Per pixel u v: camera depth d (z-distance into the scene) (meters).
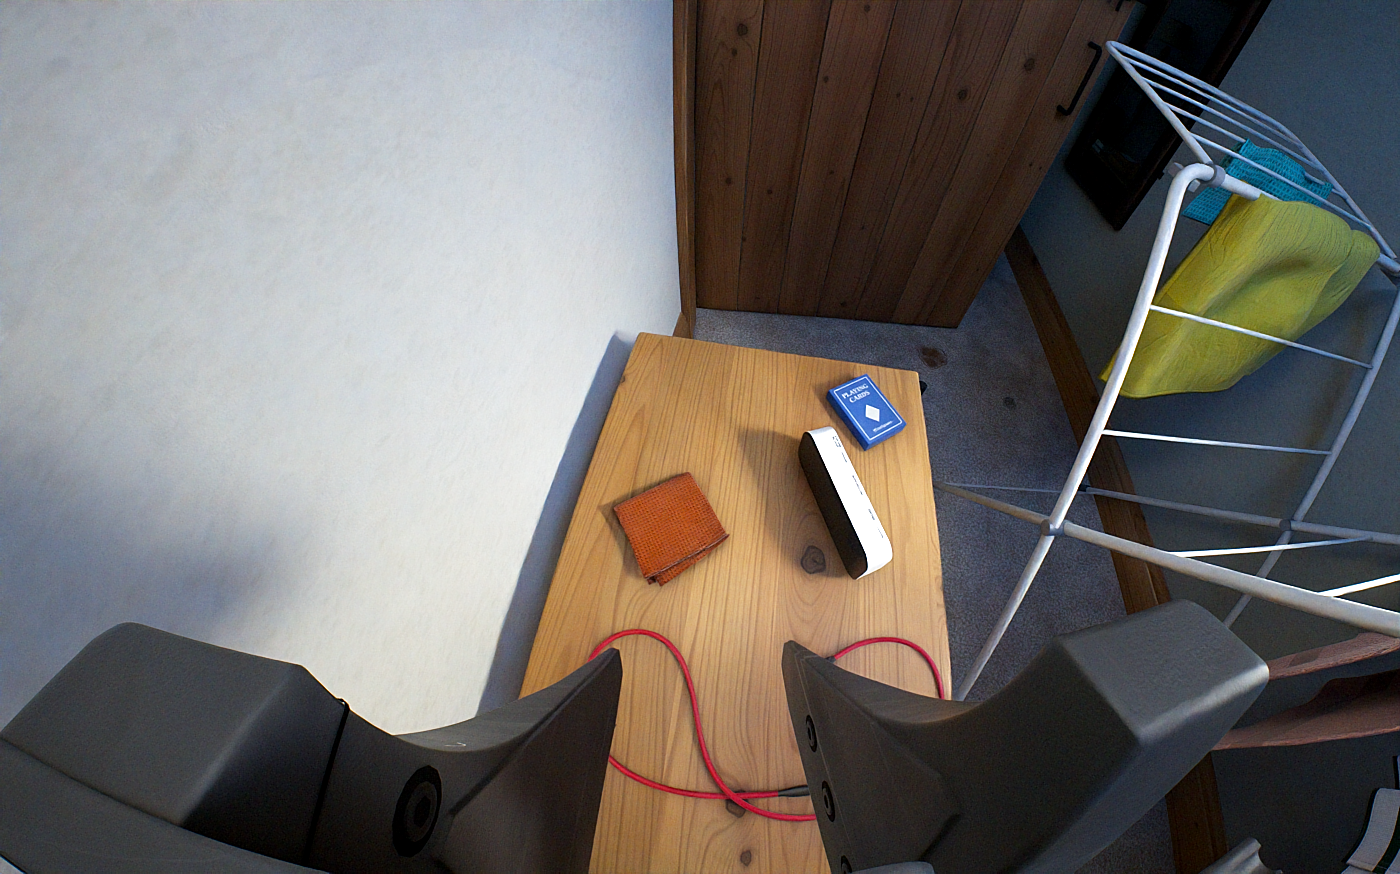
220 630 0.118
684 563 0.428
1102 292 1.263
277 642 0.147
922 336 1.442
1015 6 0.739
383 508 0.232
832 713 0.076
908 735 0.051
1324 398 0.599
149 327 0.095
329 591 0.185
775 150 0.965
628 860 0.262
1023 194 1.081
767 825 0.298
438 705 0.276
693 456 0.516
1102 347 1.236
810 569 0.455
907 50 0.808
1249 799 0.511
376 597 0.222
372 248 0.206
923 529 0.505
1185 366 0.567
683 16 0.633
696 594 0.419
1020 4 0.736
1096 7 0.730
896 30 0.778
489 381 0.348
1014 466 1.174
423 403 0.267
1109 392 0.461
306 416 0.173
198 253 0.111
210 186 0.111
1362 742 0.382
